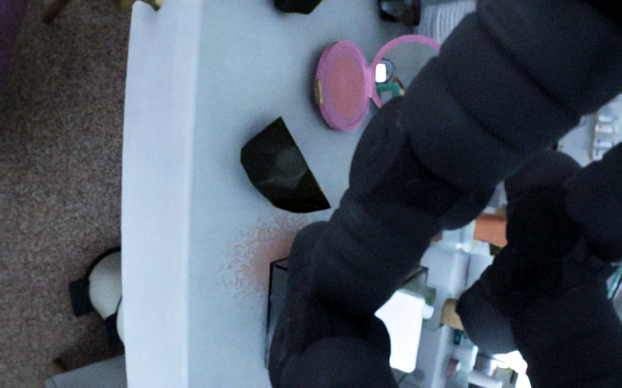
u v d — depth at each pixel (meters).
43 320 0.715
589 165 0.051
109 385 0.656
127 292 0.249
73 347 0.775
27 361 0.687
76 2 0.683
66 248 0.746
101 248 0.813
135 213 0.232
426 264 0.403
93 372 0.688
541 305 0.050
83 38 0.712
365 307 0.051
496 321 0.060
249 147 0.175
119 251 0.827
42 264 0.707
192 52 0.156
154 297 0.218
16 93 0.624
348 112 0.241
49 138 0.690
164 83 0.199
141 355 0.240
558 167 0.060
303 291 0.058
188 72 0.158
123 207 0.246
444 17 0.299
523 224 0.060
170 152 0.172
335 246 0.051
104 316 0.701
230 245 0.181
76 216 0.758
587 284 0.051
